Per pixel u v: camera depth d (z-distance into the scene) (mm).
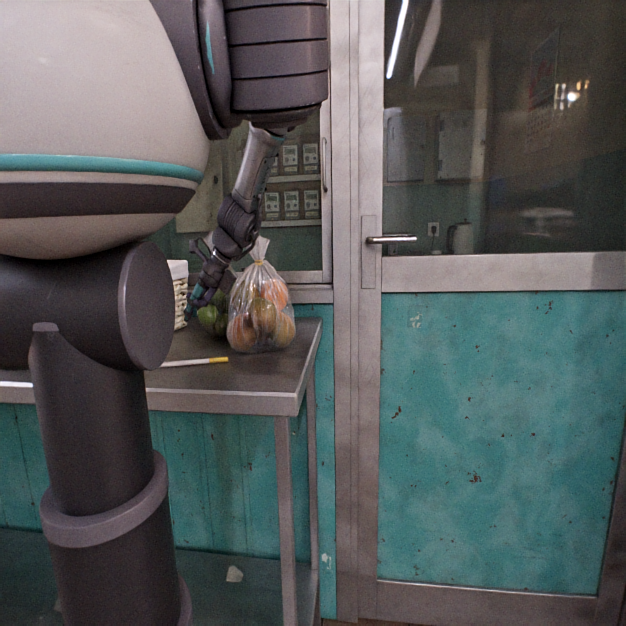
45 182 213
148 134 237
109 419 309
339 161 966
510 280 971
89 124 210
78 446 301
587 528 1082
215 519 1238
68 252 273
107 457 312
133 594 331
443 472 1112
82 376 293
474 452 1086
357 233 994
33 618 1018
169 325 349
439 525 1147
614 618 1112
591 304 965
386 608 1219
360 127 953
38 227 235
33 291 281
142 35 226
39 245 253
